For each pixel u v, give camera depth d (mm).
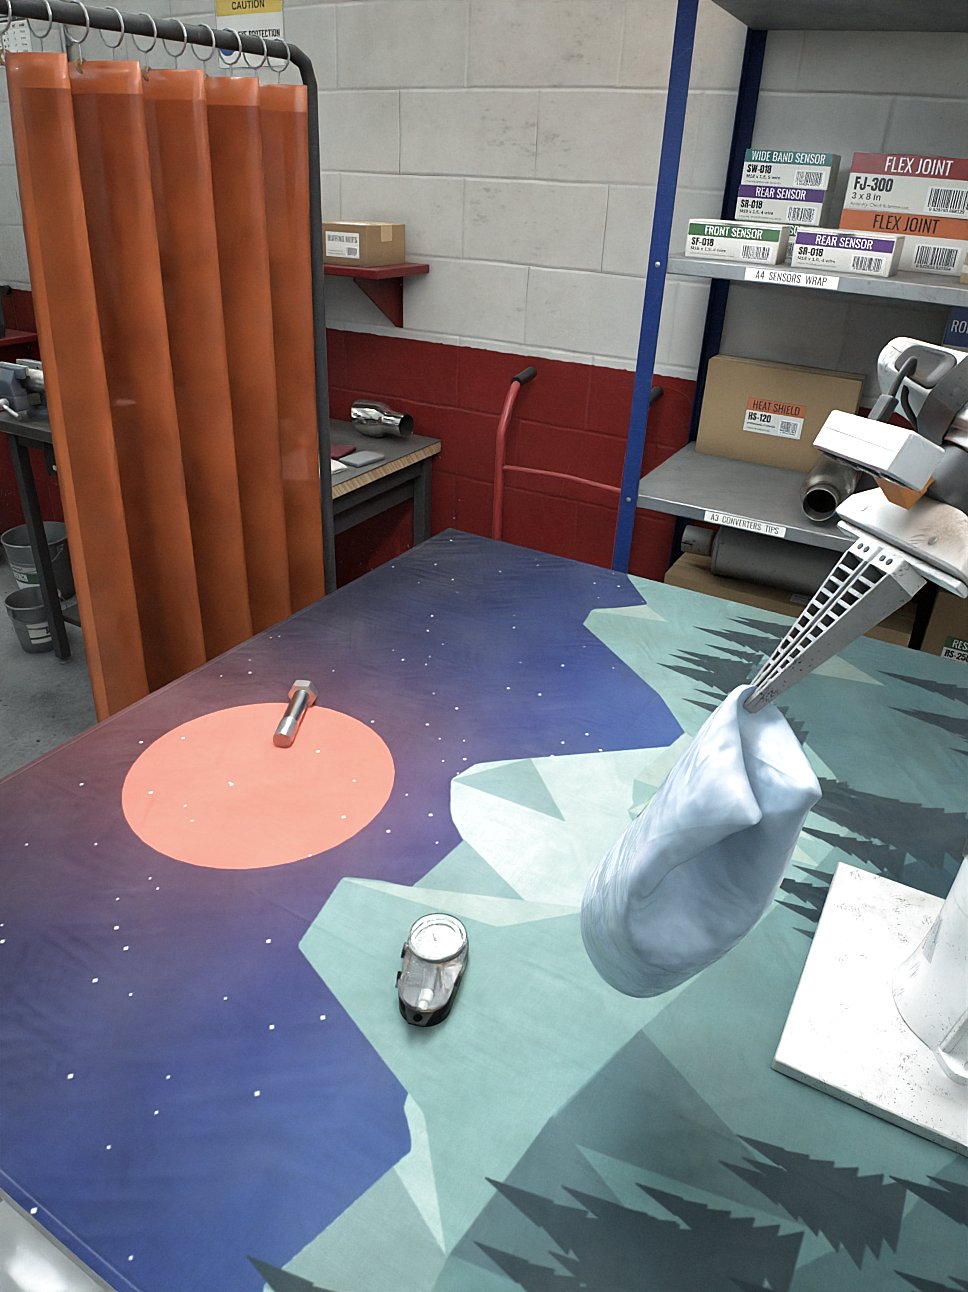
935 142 1668
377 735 1232
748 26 1688
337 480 2170
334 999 837
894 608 502
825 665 1466
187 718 1249
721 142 1857
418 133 2181
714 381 1974
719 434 2020
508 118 2057
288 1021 813
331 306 2529
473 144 2125
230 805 1085
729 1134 729
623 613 1607
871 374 1906
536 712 1302
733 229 1532
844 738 1273
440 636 1499
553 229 2119
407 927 923
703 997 856
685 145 1895
